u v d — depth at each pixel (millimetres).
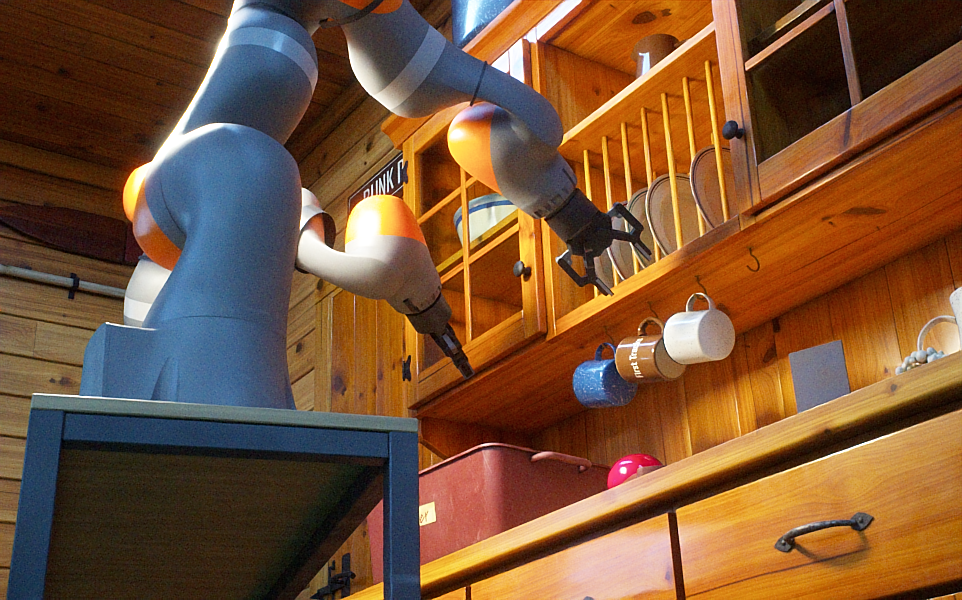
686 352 2114
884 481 1445
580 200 2049
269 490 1533
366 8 1857
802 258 2131
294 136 4374
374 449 1346
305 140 4320
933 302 2073
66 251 4335
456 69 1940
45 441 1251
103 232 4398
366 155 3949
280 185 1582
